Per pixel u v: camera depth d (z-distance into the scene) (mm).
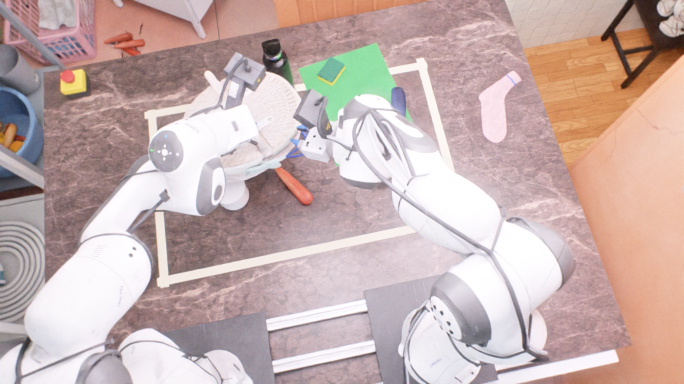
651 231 1307
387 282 1426
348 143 973
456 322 674
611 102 2518
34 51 2525
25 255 2142
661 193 1240
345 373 1351
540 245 704
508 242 709
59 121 1619
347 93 1619
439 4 1724
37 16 2782
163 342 1002
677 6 2099
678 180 1171
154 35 2721
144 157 952
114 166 1564
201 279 1443
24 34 2307
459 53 1660
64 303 663
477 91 1613
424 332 966
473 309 664
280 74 1458
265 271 1445
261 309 1411
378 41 1683
